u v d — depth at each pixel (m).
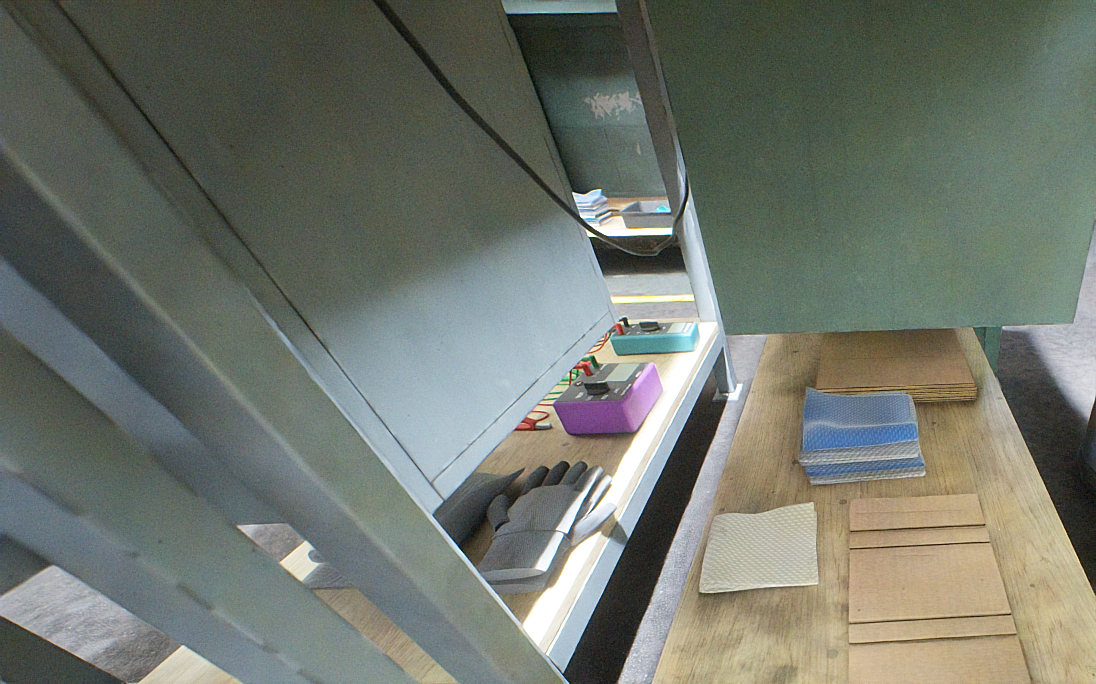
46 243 0.199
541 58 2.218
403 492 0.326
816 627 0.594
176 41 0.301
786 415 0.964
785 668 0.554
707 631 0.592
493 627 0.396
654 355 1.178
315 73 0.378
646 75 1.009
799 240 0.783
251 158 0.335
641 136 2.414
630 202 2.412
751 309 0.846
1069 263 0.829
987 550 0.680
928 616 0.599
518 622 0.550
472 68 0.532
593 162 2.467
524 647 0.429
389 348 0.425
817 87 0.667
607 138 2.411
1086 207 0.778
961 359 1.056
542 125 0.645
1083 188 0.761
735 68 0.650
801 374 1.095
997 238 0.798
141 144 0.284
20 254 0.201
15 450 0.210
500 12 0.579
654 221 2.144
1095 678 0.540
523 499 0.709
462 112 0.516
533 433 0.925
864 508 0.748
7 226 0.195
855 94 0.674
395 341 0.430
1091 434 1.005
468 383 0.506
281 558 0.984
